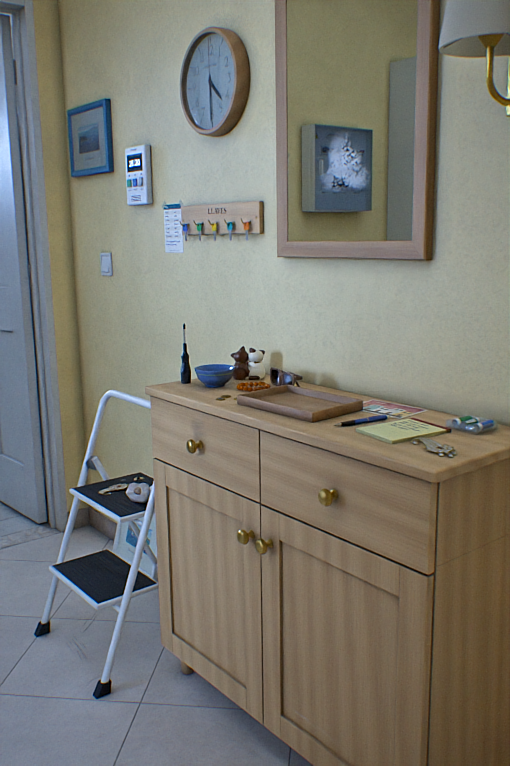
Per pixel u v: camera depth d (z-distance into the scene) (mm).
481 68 1403
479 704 1404
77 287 2915
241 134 1992
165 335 2441
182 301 2332
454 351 1542
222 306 2167
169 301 2393
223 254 2129
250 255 2032
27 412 3045
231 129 2020
